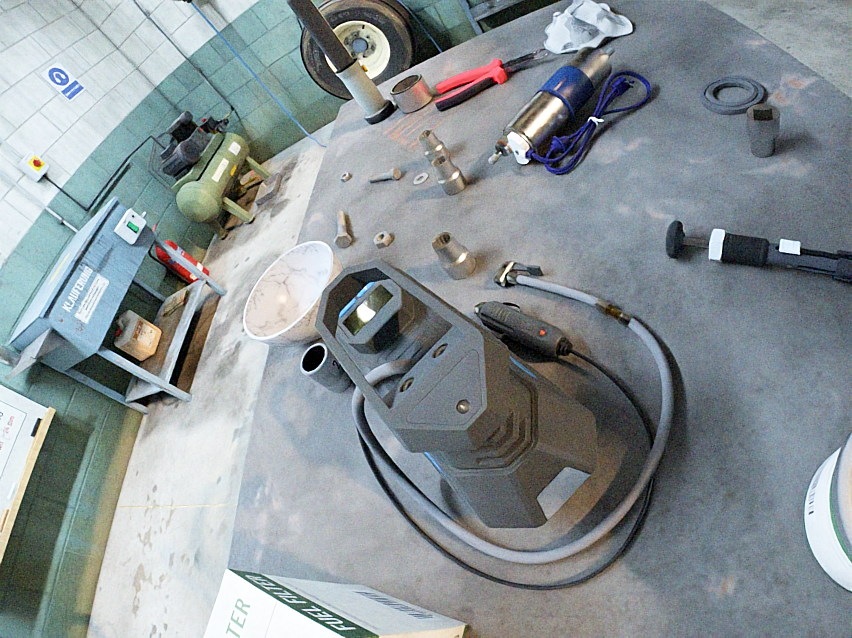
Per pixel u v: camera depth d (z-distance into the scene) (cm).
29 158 188.3
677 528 22.8
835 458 16.8
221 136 295.1
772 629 17.0
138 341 215.4
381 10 232.2
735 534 20.9
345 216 61.9
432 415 18.0
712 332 28.4
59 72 217.8
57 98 215.7
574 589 23.5
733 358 26.6
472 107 63.3
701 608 19.5
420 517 31.3
